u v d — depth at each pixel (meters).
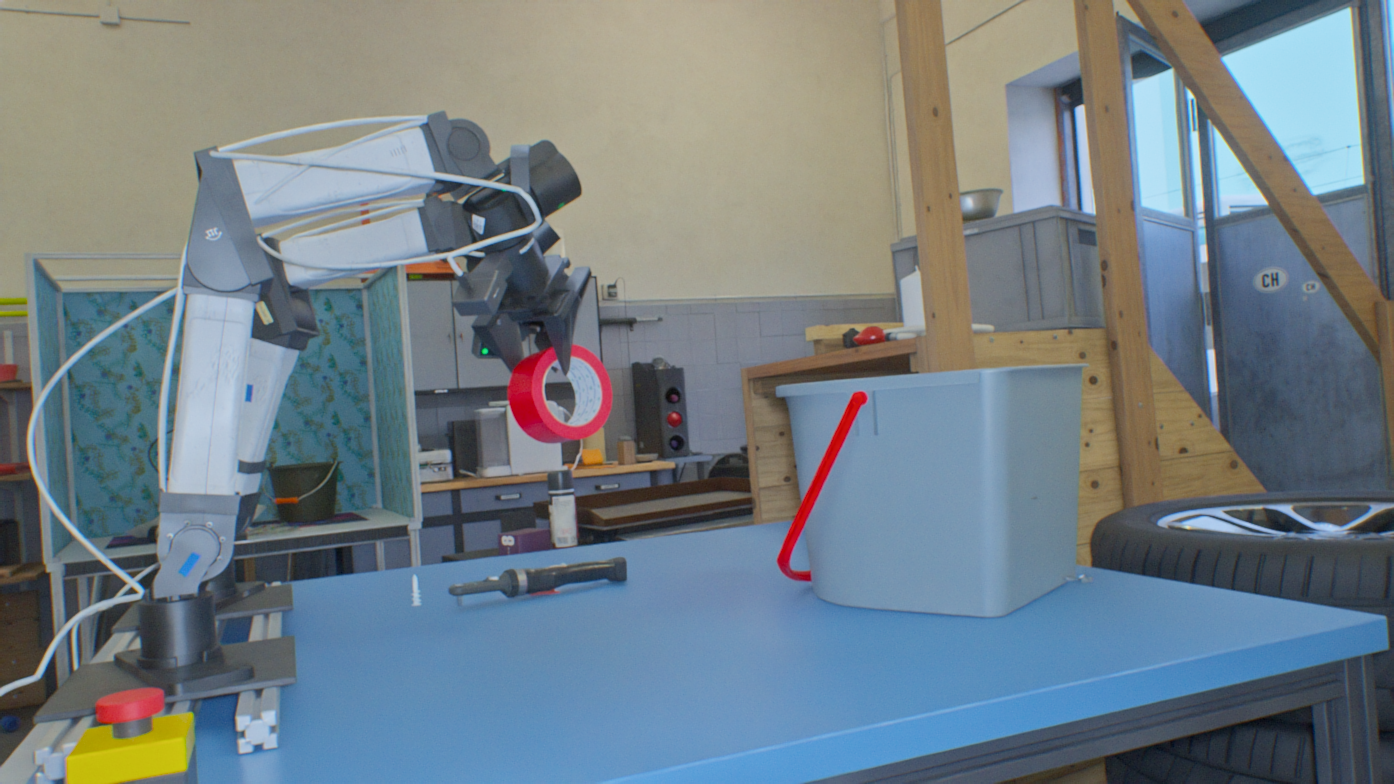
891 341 1.920
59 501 3.839
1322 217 2.469
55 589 3.407
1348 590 1.214
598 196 5.910
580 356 1.164
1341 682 0.962
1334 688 0.957
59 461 3.917
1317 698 0.948
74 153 4.885
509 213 1.055
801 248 6.423
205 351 0.940
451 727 0.831
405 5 5.519
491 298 1.026
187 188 5.070
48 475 3.588
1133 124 4.391
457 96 5.611
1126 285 2.068
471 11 5.659
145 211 4.994
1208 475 2.191
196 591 0.915
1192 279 4.890
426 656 1.090
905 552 1.134
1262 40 4.642
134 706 0.672
